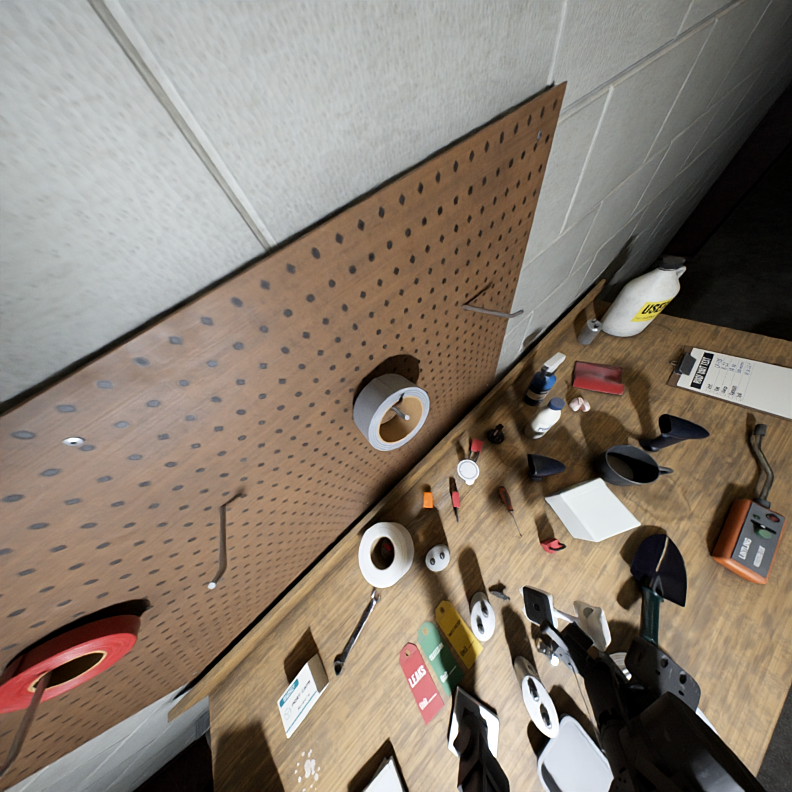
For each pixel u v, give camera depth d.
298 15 0.116
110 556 0.195
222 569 0.197
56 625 0.199
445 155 0.186
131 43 0.096
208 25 0.102
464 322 0.367
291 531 0.390
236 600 0.404
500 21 0.176
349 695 0.511
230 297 0.146
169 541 0.228
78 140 0.098
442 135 0.197
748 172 1.606
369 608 0.587
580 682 0.434
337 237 0.167
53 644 0.195
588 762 0.383
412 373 0.352
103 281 0.123
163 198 0.120
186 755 0.948
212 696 0.579
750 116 1.107
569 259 0.588
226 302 0.146
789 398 0.591
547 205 0.372
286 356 0.196
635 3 0.252
